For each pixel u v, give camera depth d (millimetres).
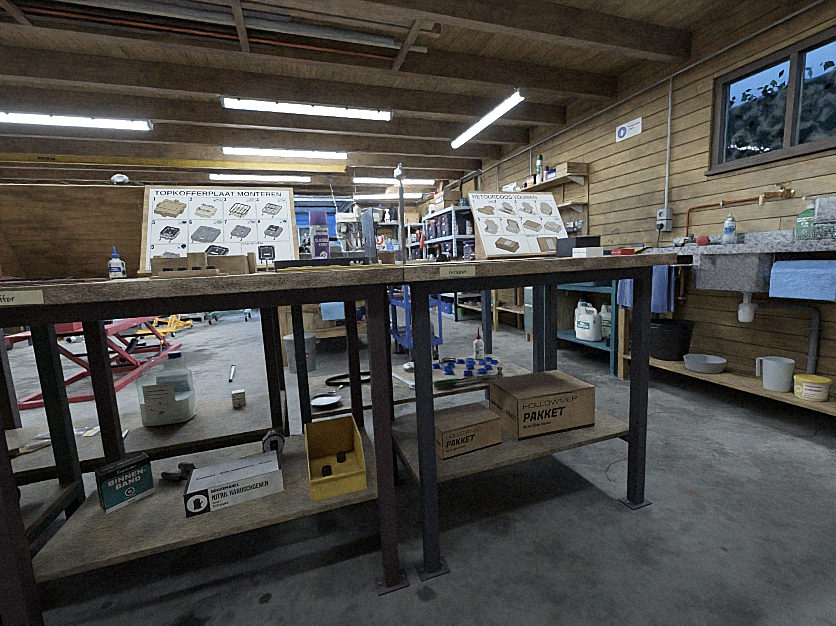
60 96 2818
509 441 1254
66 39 2225
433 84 3013
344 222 5171
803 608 906
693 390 2327
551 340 1660
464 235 5259
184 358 3834
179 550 1190
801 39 1949
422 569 1061
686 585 982
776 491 1339
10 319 688
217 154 4225
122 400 2639
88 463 1268
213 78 2621
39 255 1204
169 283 722
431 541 1038
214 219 1200
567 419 1301
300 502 982
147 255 1102
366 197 6620
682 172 2602
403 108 3075
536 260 990
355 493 1009
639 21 2306
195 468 1152
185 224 1168
